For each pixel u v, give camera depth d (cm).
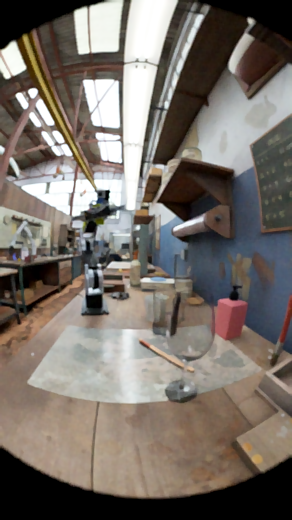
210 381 24.9
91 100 341.9
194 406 18.2
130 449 8.3
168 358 34.3
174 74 180.8
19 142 499.1
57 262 317.4
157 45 45.8
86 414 14.5
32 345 30.3
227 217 69.8
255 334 42.2
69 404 15.7
